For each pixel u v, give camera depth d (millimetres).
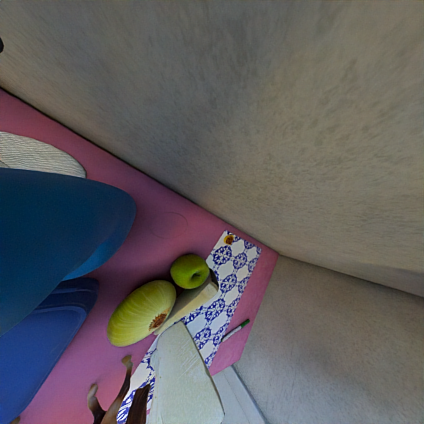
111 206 52
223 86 51
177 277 188
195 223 259
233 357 381
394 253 138
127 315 135
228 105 57
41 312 97
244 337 416
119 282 180
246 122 62
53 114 127
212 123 69
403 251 126
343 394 288
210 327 305
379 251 147
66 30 53
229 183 127
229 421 367
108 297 173
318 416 289
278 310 471
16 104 118
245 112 58
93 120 110
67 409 154
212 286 194
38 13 51
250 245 399
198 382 173
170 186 214
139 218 192
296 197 106
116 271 177
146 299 151
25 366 91
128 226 90
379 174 62
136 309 140
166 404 157
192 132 81
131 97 73
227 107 58
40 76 84
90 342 164
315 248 246
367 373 287
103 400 177
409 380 255
